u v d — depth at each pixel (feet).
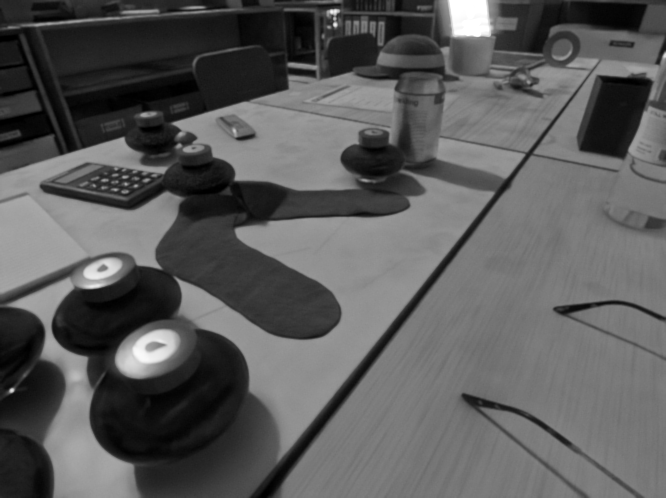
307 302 1.002
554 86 3.241
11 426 0.722
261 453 0.683
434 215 1.392
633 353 0.857
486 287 1.057
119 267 0.815
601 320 0.945
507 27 8.134
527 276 1.095
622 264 1.137
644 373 0.811
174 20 7.194
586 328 0.924
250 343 0.898
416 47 3.337
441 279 1.088
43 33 5.617
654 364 0.830
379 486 0.634
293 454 0.690
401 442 0.697
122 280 0.791
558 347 0.877
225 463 0.668
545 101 2.799
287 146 2.013
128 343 0.640
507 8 7.973
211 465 0.665
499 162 1.810
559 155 1.885
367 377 0.816
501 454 0.675
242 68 4.176
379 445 0.693
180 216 1.385
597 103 1.803
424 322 0.949
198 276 1.088
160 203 1.492
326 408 0.762
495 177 1.667
